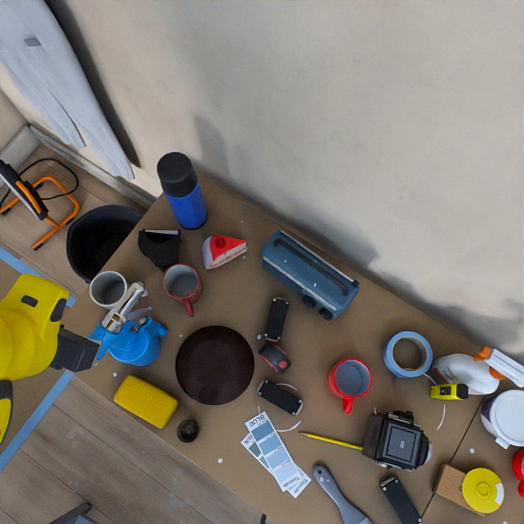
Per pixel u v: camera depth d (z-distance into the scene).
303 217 1.114
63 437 1.754
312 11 0.557
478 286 0.899
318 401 1.058
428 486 1.009
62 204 2.013
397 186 0.768
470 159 0.614
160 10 0.735
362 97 0.634
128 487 1.706
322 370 1.077
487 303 0.937
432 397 1.055
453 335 1.098
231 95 0.829
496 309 0.937
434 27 0.480
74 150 1.933
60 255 1.950
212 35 0.712
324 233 1.123
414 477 1.014
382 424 0.933
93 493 1.701
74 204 2.013
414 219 0.826
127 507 1.688
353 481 1.012
